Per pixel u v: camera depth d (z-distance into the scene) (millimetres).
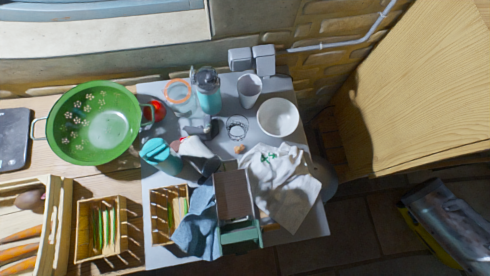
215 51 943
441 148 835
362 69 1194
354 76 1268
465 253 1472
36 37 844
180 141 933
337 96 1470
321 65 1192
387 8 864
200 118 1019
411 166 979
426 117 873
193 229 835
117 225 891
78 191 921
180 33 875
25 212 888
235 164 968
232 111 1034
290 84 1080
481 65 697
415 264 1715
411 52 896
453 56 757
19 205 842
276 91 1068
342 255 1710
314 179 954
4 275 827
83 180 933
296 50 995
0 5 815
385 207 1813
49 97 1020
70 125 935
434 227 1538
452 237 1488
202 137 950
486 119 703
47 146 964
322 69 1229
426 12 822
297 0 781
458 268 1591
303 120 1900
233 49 944
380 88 1087
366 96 1194
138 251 872
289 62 1104
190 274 1639
